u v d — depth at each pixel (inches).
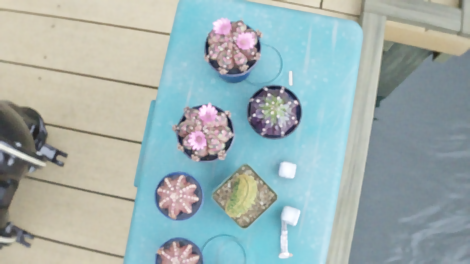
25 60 58.86
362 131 55.78
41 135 53.80
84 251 56.00
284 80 43.18
